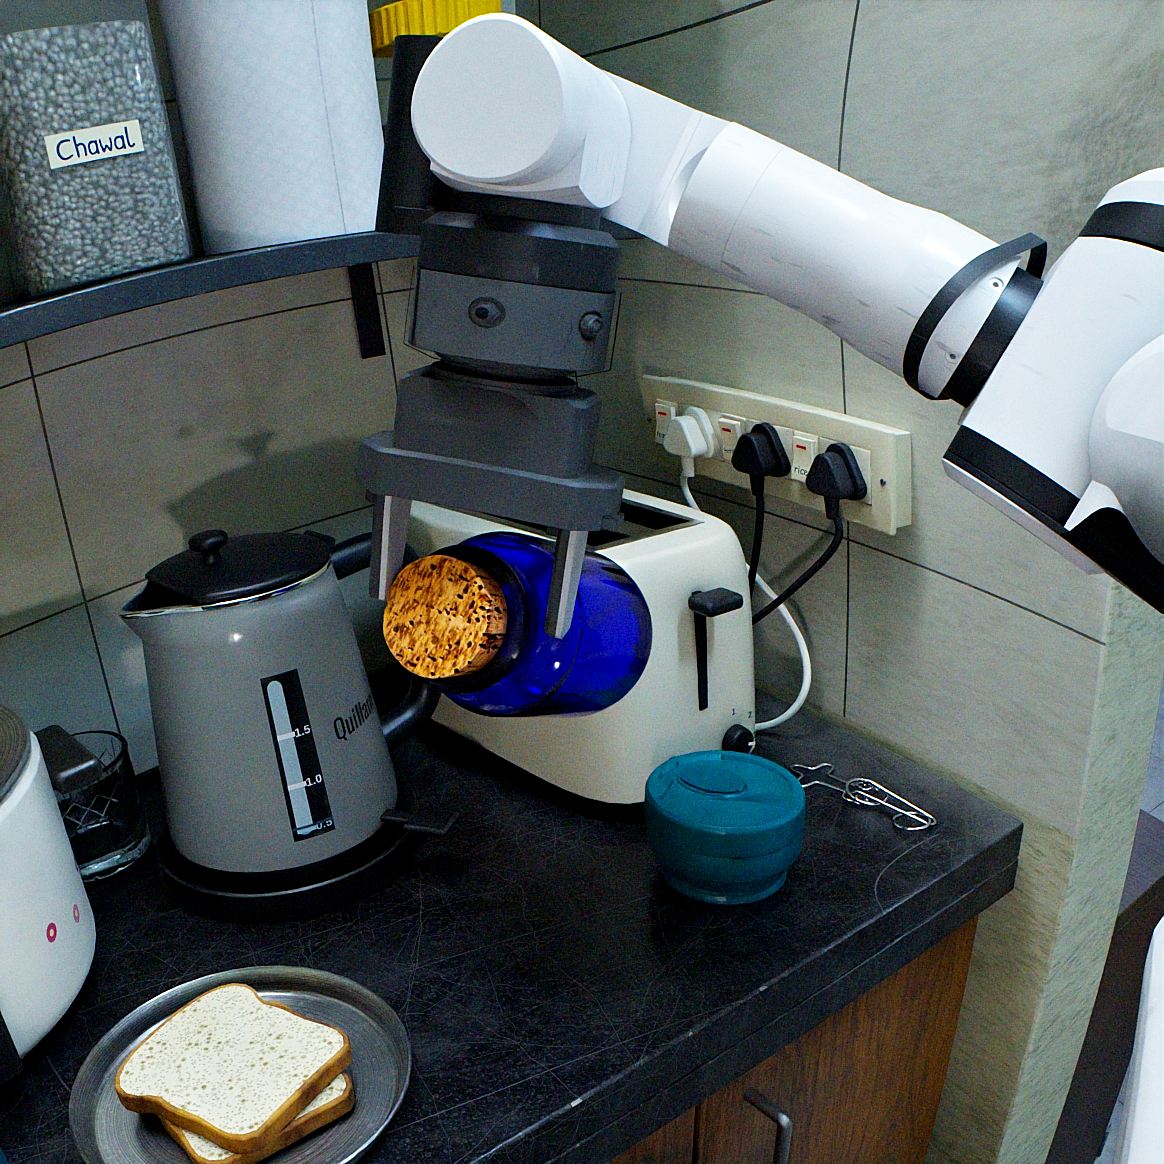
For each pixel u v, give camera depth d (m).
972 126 0.516
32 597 0.829
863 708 0.881
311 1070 0.635
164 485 0.833
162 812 0.910
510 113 0.336
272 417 0.844
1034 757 0.754
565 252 0.393
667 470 0.912
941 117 0.526
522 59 0.322
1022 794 0.782
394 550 0.546
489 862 0.802
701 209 0.358
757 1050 0.712
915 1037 0.895
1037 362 0.324
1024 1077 0.921
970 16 0.496
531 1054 0.664
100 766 0.693
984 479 0.354
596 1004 0.687
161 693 0.714
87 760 0.689
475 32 0.322
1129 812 0.797
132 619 0.675
